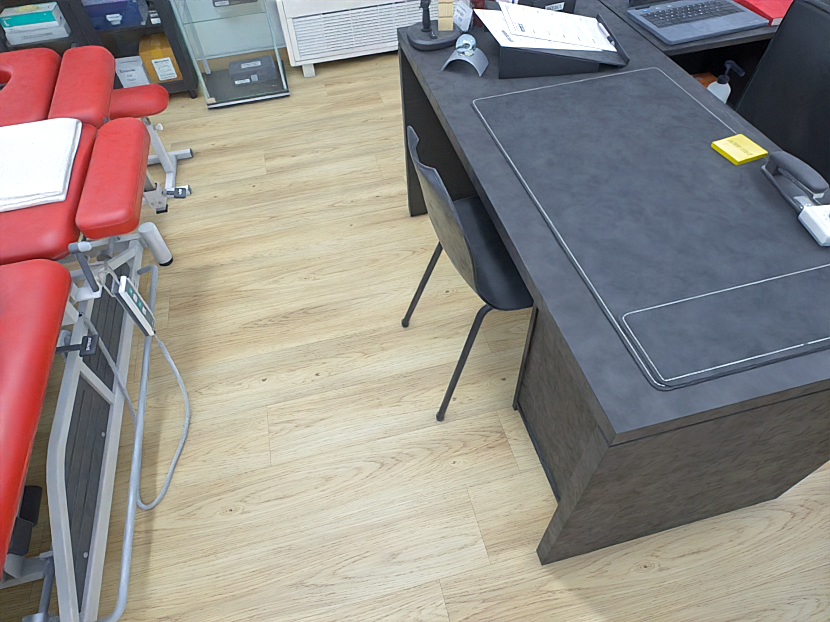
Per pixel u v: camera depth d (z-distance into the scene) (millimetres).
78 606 1136
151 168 2450
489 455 1478
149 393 1663
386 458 1487
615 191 1054
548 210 1027
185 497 1443
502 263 1338
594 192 1055
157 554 1351
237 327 1817
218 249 2074
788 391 765
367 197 2237
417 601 1254
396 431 1539
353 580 1290
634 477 905
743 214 993
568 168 1109
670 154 1123
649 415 743
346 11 2722
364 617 1238
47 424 1609
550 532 1146
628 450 791
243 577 1307
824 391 804
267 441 1538
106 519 1297
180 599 1282
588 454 841
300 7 2649
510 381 1628
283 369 1697
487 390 1611
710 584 1248
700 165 1094
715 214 997
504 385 1620
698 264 918
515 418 1547
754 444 931
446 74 1399
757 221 979
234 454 1517
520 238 985
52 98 1623
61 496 1143
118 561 1345
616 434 729
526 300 1231
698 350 801
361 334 1772
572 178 1087
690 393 762
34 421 932
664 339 817
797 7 1279
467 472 1450
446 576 1286
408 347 1729
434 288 1888
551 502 1387
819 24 1231
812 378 768
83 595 1161
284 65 3045
